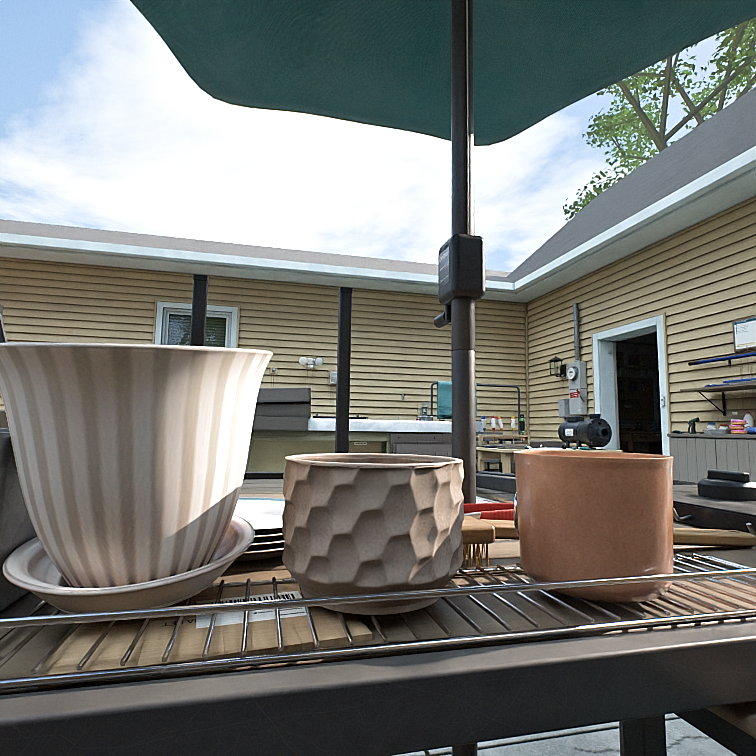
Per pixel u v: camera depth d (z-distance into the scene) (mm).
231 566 450
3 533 321
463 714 258
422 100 1629
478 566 429
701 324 4607
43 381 269
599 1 1290
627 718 281
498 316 7577
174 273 6455
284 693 238
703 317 4602
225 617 319
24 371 270
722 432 3889
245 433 349
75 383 268
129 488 285
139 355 270
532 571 370
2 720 210
